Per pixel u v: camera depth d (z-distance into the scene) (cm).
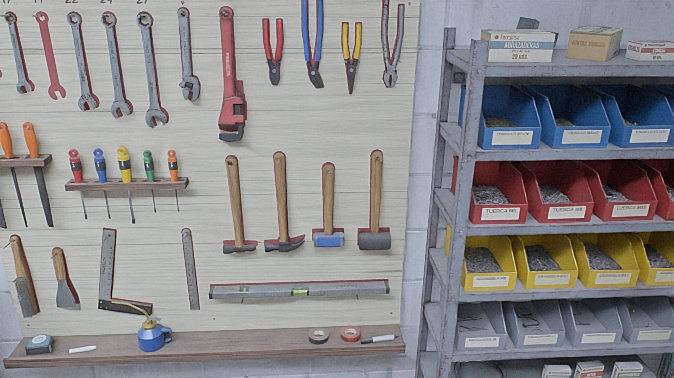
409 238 179.2
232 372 196.5
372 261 177.8
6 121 151.4
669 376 197.8
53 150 155.6
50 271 171.1
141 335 172.4
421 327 188.6
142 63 147.7
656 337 167.2
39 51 144.6
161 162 159.3
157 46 146.2
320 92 154.3
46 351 172.0
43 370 190.4
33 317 177.3
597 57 135.8
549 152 138.1
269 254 174.1
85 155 156.8
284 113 156.0
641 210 148.7
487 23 153.2
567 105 159.0
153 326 173.0
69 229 165.8
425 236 179.3
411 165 168.9
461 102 155.4
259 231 170.5
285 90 153.3
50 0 139.8
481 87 129.7
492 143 137.1
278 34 145.8
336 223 171.3
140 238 168.6
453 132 152.2
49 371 190.7
